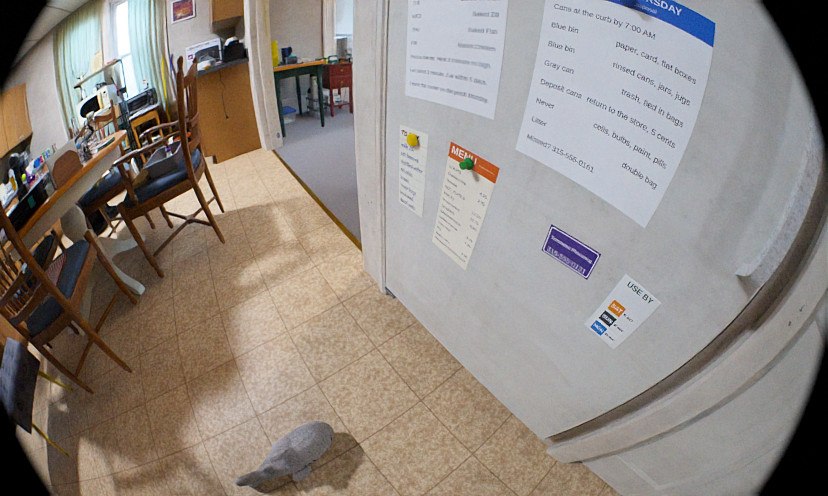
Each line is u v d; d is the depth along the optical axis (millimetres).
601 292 323
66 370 342
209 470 484
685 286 205
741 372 126
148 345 756
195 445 533
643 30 135
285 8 2199
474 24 299
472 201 475
